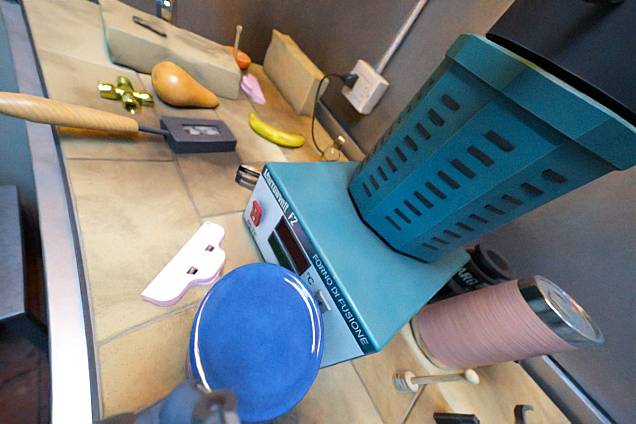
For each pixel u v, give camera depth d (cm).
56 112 27.4
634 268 37.7
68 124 28.6
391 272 25.3
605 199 38.3
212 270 26.7
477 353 31.1
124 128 32.3
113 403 19.4
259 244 31.6
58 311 25.9
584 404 42.6
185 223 31.1
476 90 18.7
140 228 28.1
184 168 36.8
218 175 39.3
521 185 19.4
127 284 24.2
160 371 21.5
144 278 25.2
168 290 24.0
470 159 19.7
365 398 28.4
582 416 43.1
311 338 19.9
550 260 43.4
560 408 44.8
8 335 82.5
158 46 43.6
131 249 26.3
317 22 73.5
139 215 29.0
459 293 40.0
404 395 31.0
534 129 17.2
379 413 28.5
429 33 51.6
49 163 34.7
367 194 27.6
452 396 34.5
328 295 22.1
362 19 62.4
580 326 26.0
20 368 79.5
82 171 29.3
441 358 34.4
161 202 31.4
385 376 31.3
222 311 18.0
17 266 58.4
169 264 26.3
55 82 35.7
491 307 29.7
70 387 23.3
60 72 37.2
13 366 79.2
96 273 23.7
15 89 61.2
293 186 26.5
